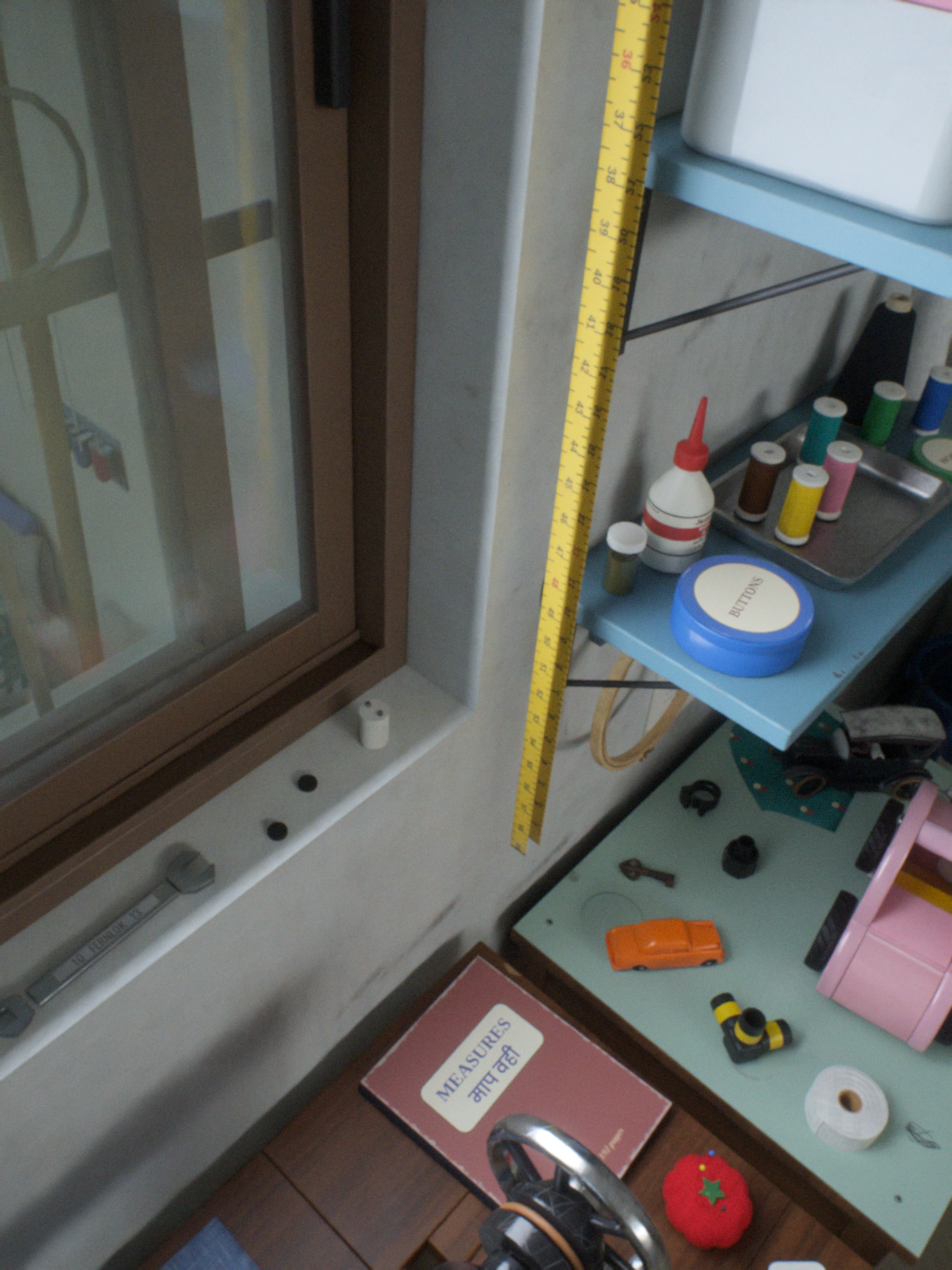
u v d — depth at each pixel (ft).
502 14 1.622
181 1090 2.420
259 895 2.245
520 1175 2.196
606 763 2.956
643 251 2.111
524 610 2.507
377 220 1.900
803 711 2.246
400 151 1.816
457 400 2.102
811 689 2.295
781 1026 3.125
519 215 1.782
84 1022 1.993
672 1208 2.613
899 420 3.126
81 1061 2.052
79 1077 2.075
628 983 3.292
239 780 2.400
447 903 3.074
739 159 1.783
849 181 1.739
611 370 1.969
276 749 2.443
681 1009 3.240
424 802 2.621
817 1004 3.278
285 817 2.334
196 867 2.228
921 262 1.575
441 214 1.898
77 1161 2.230
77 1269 2.477
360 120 1.813
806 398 3.188
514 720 2.782
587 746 3.297
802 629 2.275
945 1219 5.107
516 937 3.417
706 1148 2.815
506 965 3.165
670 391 2.507
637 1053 3.356
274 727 2.393
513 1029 2.973
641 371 2.352
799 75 2.155
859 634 2.433
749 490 2.655
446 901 3.060
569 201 1.850
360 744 2.497
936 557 2.659
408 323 2.051
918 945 3.065
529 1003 3.032
